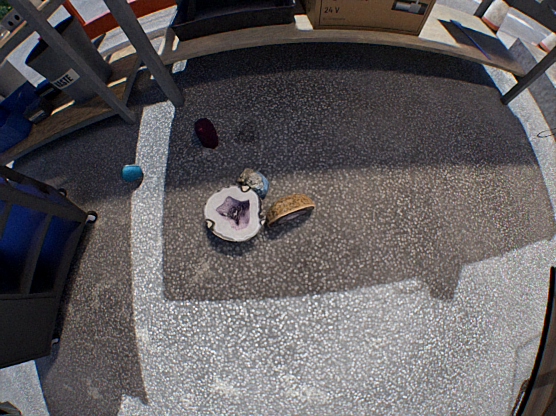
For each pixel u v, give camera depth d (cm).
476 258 54.6
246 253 60.2
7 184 32.0
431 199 60.5
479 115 67.7
